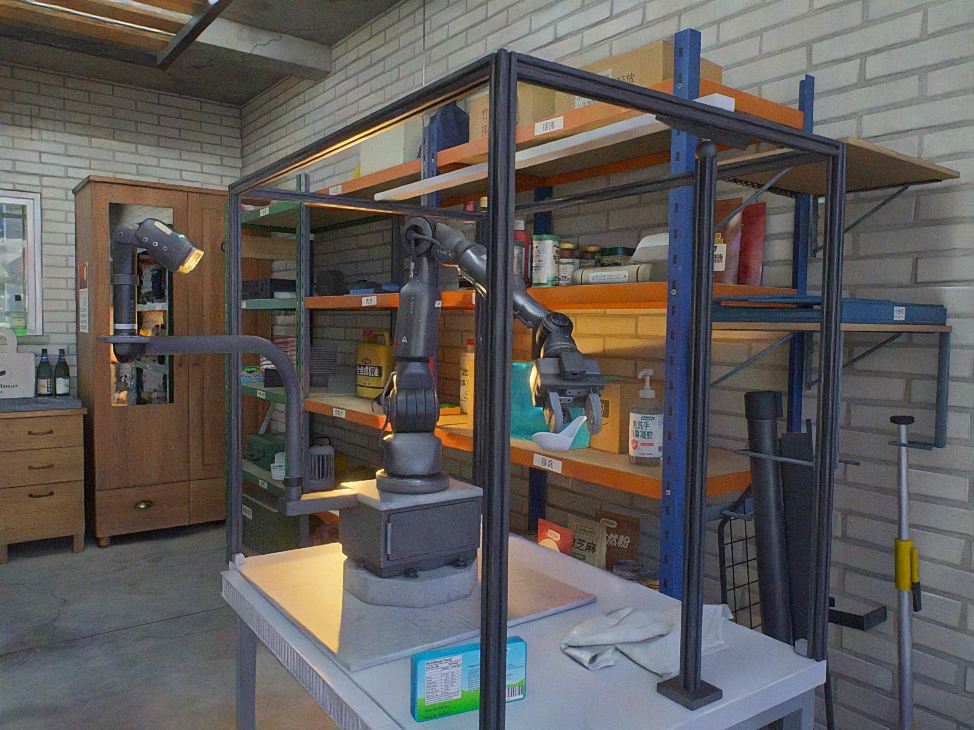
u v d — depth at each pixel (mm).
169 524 4092
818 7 1695
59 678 2518
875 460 1615
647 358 2121
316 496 1242
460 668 908
